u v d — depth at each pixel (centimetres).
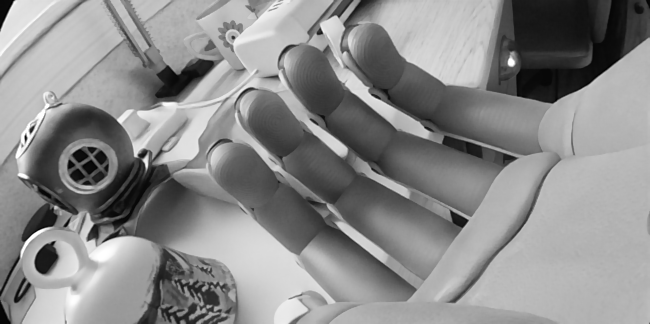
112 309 13.9
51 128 21.3
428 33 33.2
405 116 23.9
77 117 22.7
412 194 19.6
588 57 58.2
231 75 51.1
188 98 53.4
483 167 7.7
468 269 5.4
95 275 14.6
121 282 14.5
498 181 6.4
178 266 17.6
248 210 9.1
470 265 5.4
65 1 43.9
